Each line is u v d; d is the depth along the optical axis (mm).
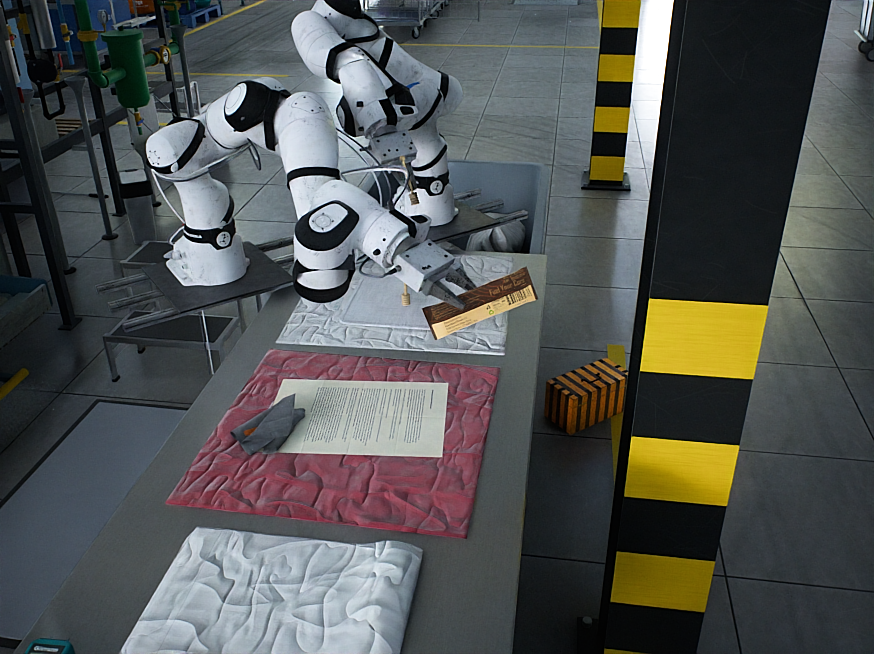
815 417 2993
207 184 1896
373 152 1826
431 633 1123
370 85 1837
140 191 4303
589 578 2338
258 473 1422
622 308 3743
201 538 1276
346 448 1479
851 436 2892
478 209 2455
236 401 1612
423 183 2263
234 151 1902
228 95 1631
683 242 1392
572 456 2818
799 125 1272
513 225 2982
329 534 1292
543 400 3114
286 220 4733
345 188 1437
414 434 1512
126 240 4513
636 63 8244
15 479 2756
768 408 3046
